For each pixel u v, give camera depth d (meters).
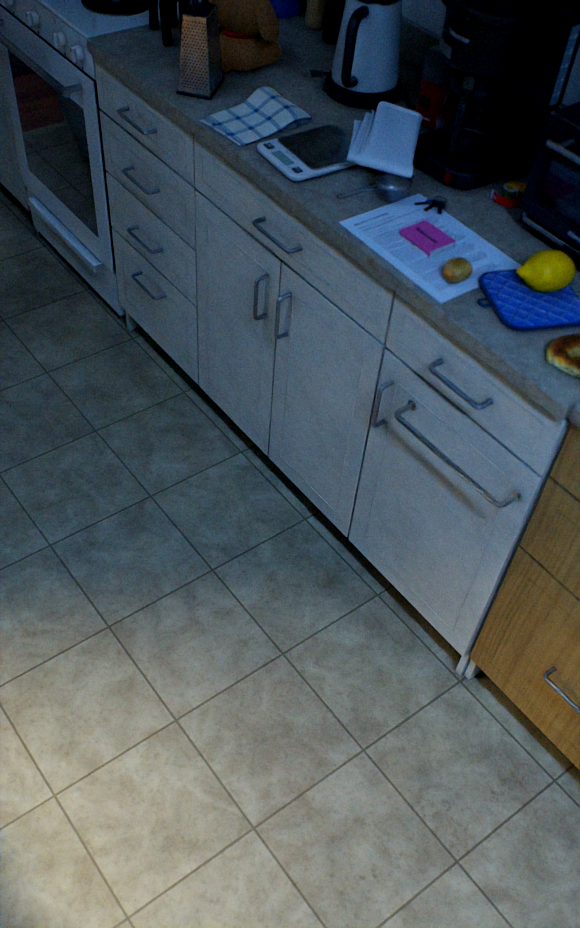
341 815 1.882
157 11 2.177
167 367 2.759
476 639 1.986
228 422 2.620
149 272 2.487
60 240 2.960
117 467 2.478
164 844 1.820
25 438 2.528
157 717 2.000
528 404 1.488
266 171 1.802
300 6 2.306
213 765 1.936
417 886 1.798
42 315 2.883
